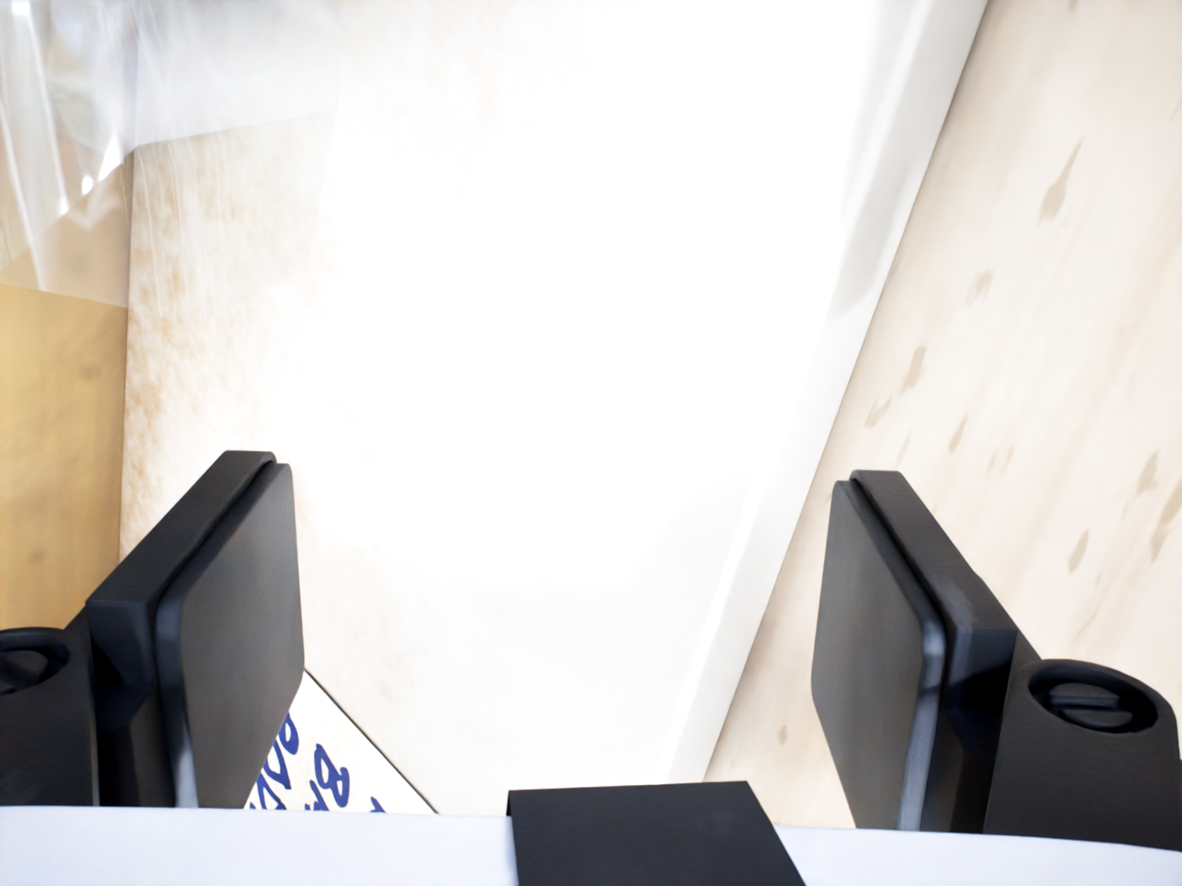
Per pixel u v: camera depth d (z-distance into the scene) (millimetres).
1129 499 148
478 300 199
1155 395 143
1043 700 88
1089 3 140
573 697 203
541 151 182
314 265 233
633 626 188
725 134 157
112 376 304
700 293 165
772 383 159
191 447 287
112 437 313
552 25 175
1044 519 156
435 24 193
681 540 177
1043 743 79
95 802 73
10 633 90
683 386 171
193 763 97
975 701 92
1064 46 143
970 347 159
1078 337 148
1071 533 154
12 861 55
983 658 91
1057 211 147
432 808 242
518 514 203
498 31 183
